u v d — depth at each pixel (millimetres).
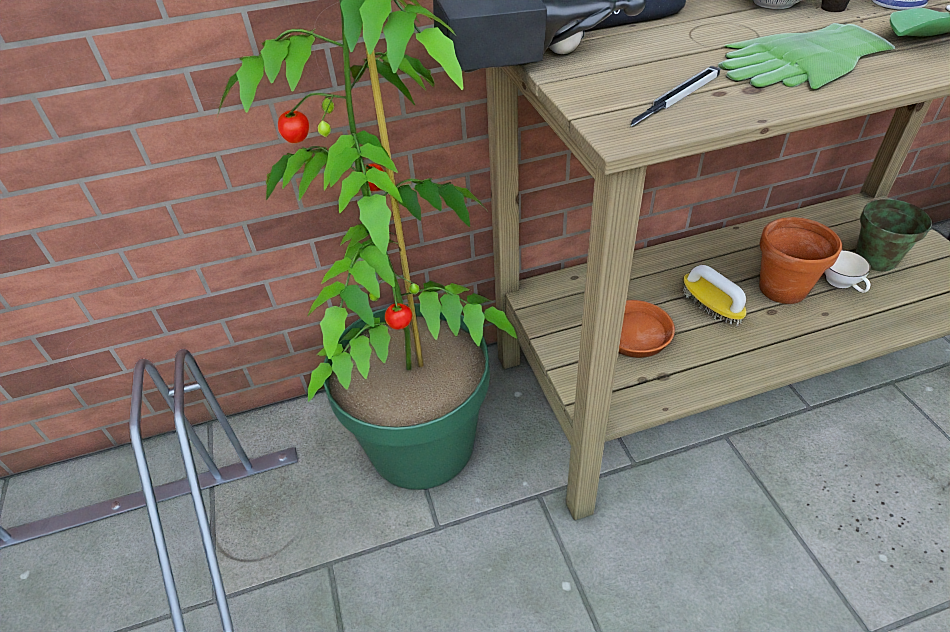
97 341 1313
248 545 1329
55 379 1343
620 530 1311
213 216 1208
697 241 1543
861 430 1448
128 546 1342
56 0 915
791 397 1523
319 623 1210
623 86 833
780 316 1354
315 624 1209
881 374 1558
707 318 1360
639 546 1285
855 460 1396
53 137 1033
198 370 1216
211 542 1021
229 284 1319
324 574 1277
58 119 1017
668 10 974
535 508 1353
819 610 1182
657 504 1347
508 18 806
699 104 788
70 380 1356
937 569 1223
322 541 1327
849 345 1288
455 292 1122
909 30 842
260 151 1153
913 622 1160
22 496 1441
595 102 806
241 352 1449
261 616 1225
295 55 813
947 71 815
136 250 1206
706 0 1028
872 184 1621
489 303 1590
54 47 952
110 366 1364
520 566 1267
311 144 1173
